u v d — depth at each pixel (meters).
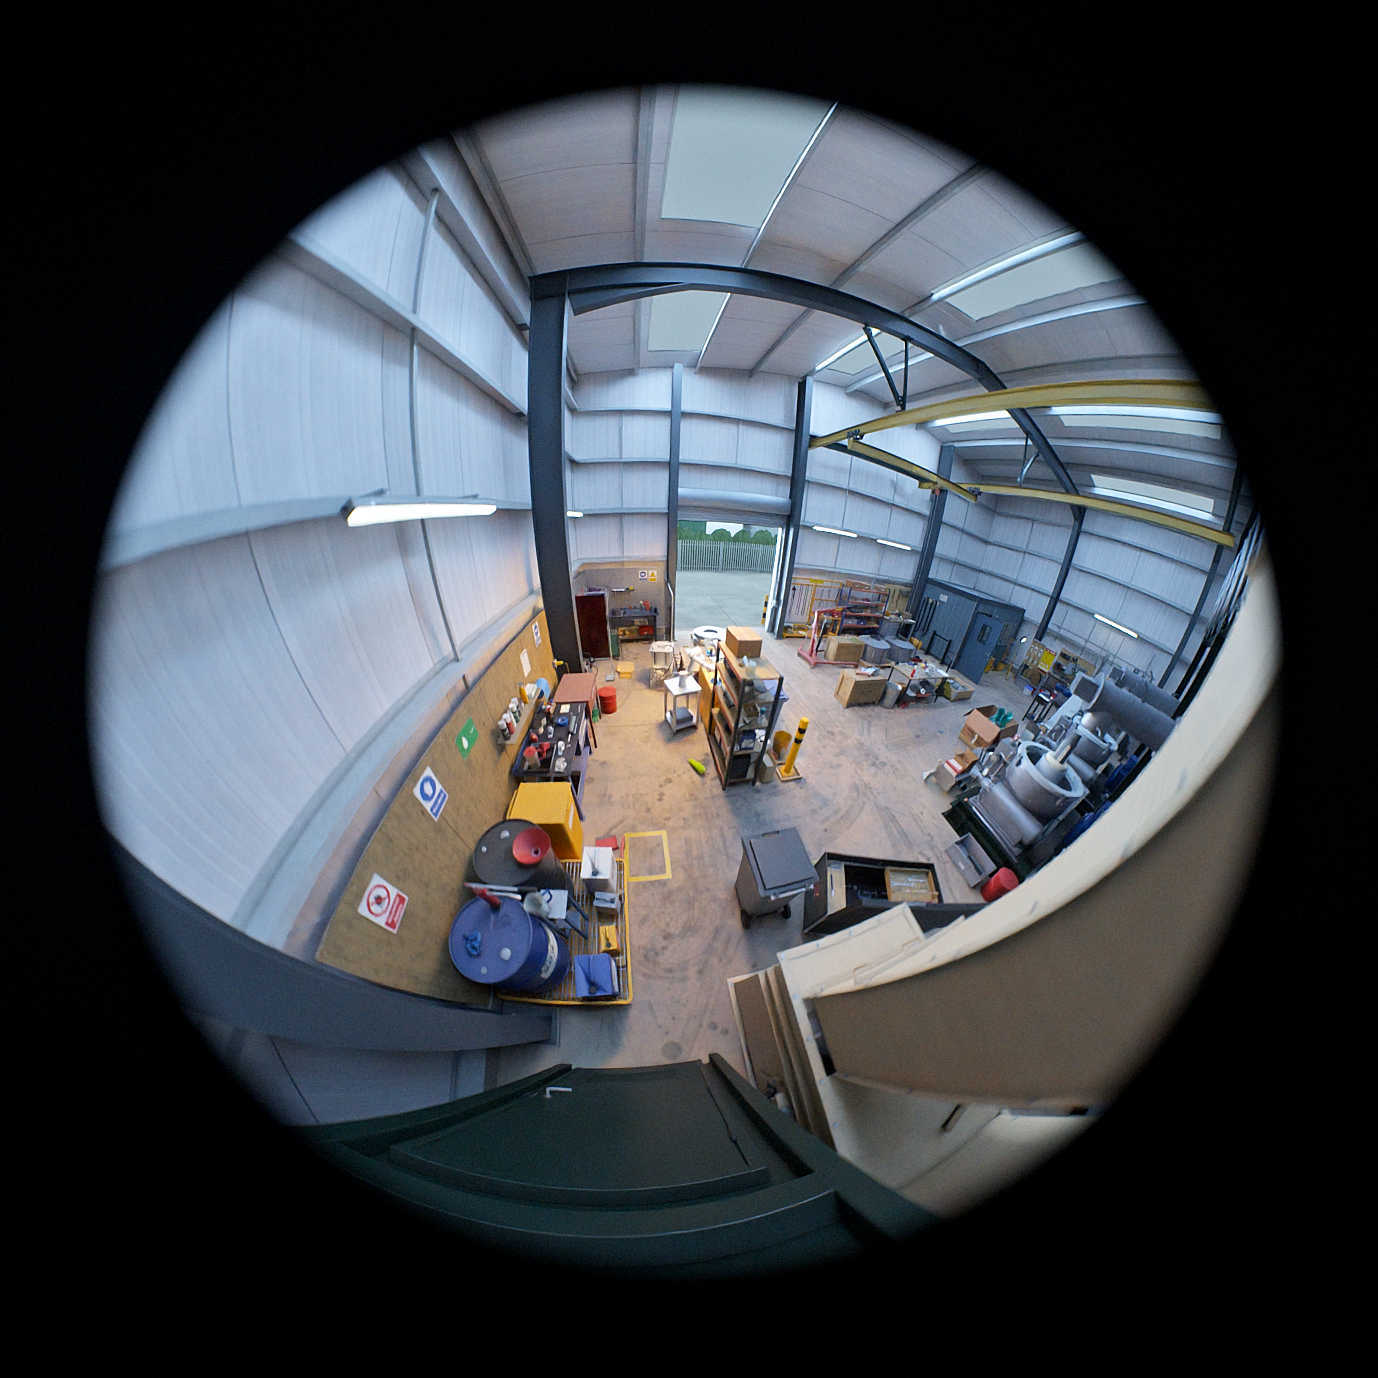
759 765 3.557
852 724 4.995
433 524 1.633
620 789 3.674
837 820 3.262
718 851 2.964
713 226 1.114
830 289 1.835
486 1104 0.368
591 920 2.217
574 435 5.375
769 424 5.768
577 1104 0.535
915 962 0.486
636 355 3.927
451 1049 0.499
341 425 0.628
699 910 2.387
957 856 2.450
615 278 1.714
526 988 1.237
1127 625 3.263
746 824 3.274
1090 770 2.352
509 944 1.187
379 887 0.825
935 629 8.001
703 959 1.977
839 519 7.324
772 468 6.418
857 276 1.548
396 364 0.768
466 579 2.206
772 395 5.337
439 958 1.023
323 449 0.588
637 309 2.530
